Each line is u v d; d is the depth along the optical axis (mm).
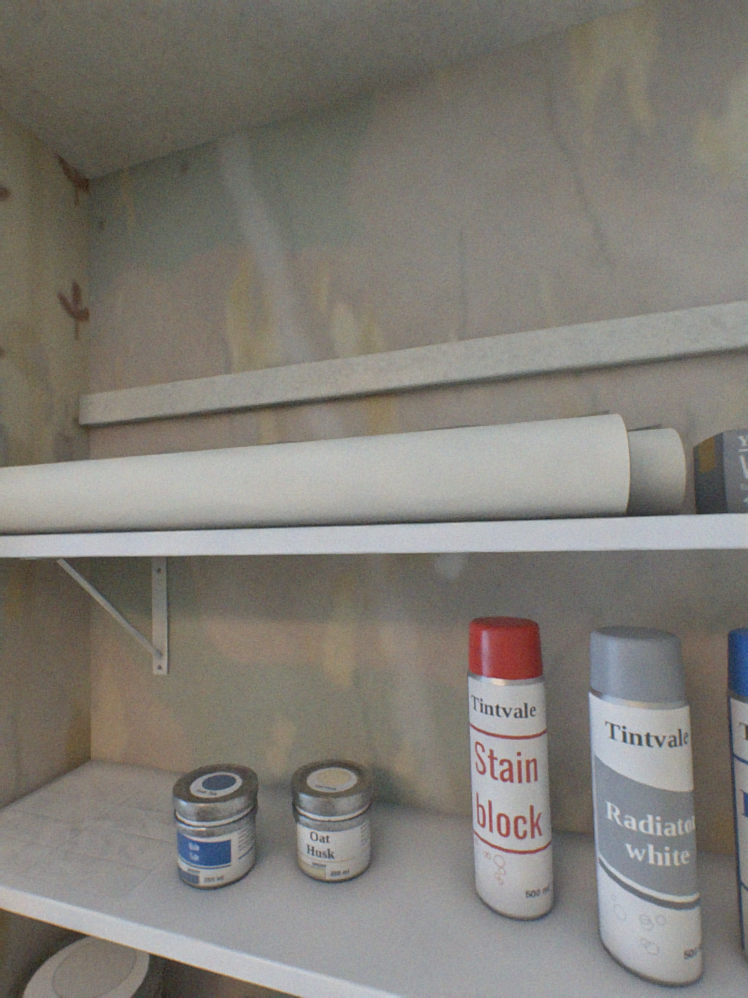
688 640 497
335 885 450
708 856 477
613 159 533
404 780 582
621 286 527
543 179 555
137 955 592
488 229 572
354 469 352
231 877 452
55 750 672
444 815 557
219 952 384
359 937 391
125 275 737
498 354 543
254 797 475
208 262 691
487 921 404
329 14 532
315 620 624
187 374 696
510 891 405
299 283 646
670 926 343
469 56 583
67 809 587
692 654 496
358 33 553
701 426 500
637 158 526
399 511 352
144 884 456
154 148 707
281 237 657
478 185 578
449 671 570
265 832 533
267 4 520
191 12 526
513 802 407
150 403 688
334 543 365
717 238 501
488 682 419
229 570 665
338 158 634
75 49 562
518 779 407
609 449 303
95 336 751
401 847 502
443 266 587
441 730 570
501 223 568
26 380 653
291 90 621
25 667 636
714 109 506
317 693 620
